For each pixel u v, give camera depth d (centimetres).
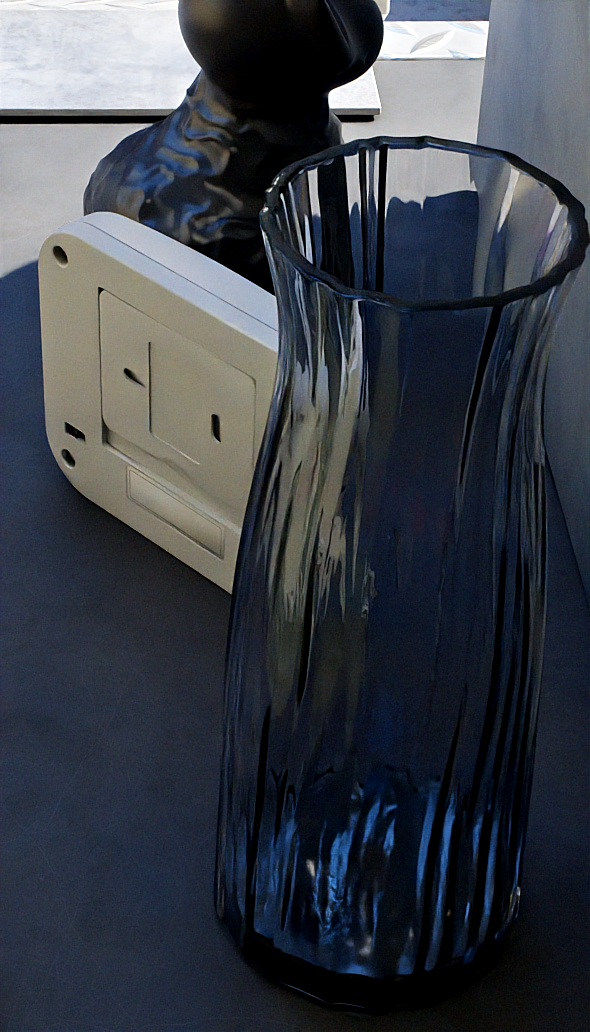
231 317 59.1
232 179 72.1
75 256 62.6
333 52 68.9
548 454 70.3
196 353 60.6
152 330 61.5
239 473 61.7
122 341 62.8
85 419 66.1
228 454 61.7
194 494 64.2
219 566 64.6
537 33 70.7
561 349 67.9
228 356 59.6
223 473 62.3
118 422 64.9
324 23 67.8
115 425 65.1
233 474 62.0
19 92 87.2
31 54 89.8
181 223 71.9
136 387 63.4
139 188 72.6
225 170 72.0
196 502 64.2
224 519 63.6
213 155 72.3
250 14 68.8
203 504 64.1
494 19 78.4
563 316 67.5
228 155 72.0
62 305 64.2
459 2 163.2
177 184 72.3
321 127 72.5
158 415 63.3
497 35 77.9
